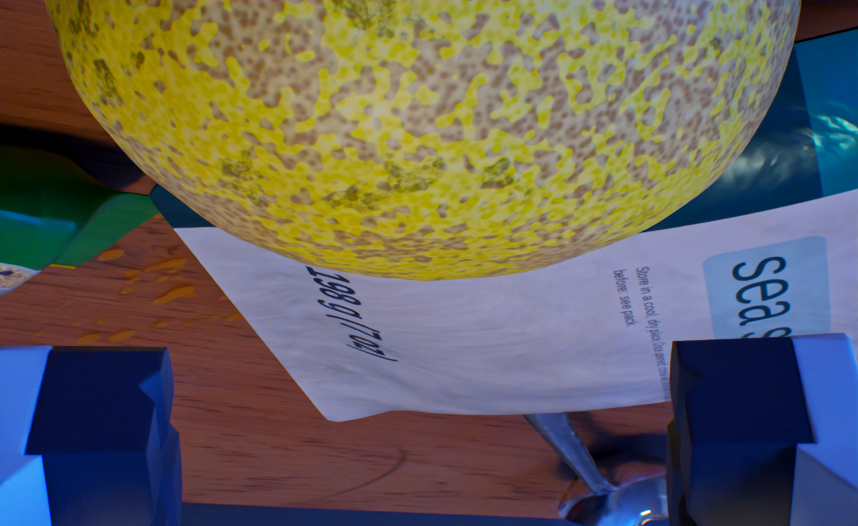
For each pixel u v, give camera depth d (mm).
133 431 179
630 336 389
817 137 347
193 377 516
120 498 179
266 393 538
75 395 183
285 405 550
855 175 351
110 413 181
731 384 182
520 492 678
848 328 401
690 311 381
